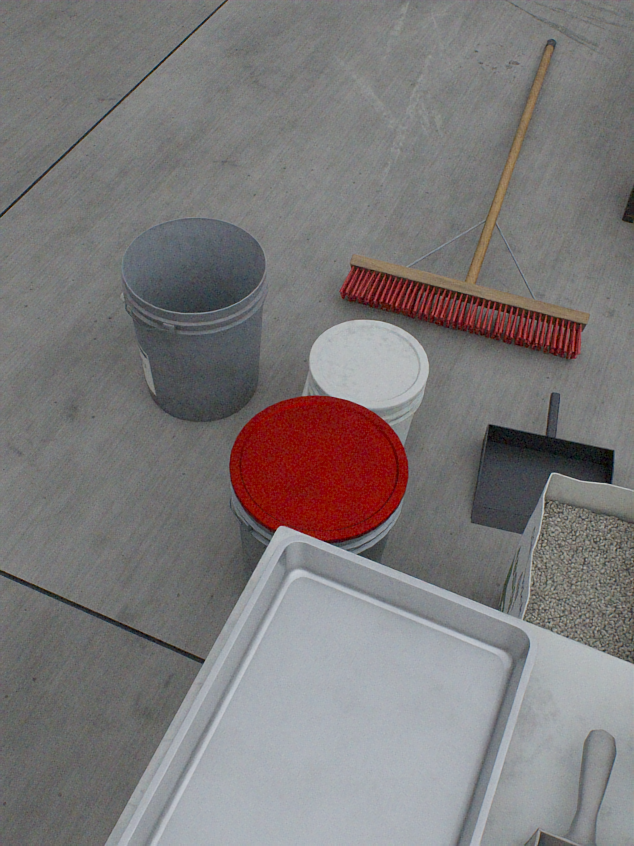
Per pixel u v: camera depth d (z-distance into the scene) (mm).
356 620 1003
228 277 2113
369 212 2624
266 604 993
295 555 1023
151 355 1981
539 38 3284
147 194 2630
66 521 1933
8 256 2440
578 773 914
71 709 1682
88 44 3124
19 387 2158
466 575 1895
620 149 2874
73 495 1975
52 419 2103
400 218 2613
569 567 1526
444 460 2079
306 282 2428
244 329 1931
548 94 3055
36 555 1879
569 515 1586
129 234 2518
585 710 955
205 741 912
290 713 935
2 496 1965
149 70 3039
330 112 2932
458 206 2659
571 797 899
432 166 2775
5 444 2052
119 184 2653
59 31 3168
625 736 940
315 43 3194
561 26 3345
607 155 2851
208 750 908
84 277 2403
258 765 901
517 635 964
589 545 1558
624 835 879
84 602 1818
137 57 3086
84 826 1557
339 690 953
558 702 959
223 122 2871
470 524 1974
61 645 1759
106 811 1574
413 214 2627
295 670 964
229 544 1916
